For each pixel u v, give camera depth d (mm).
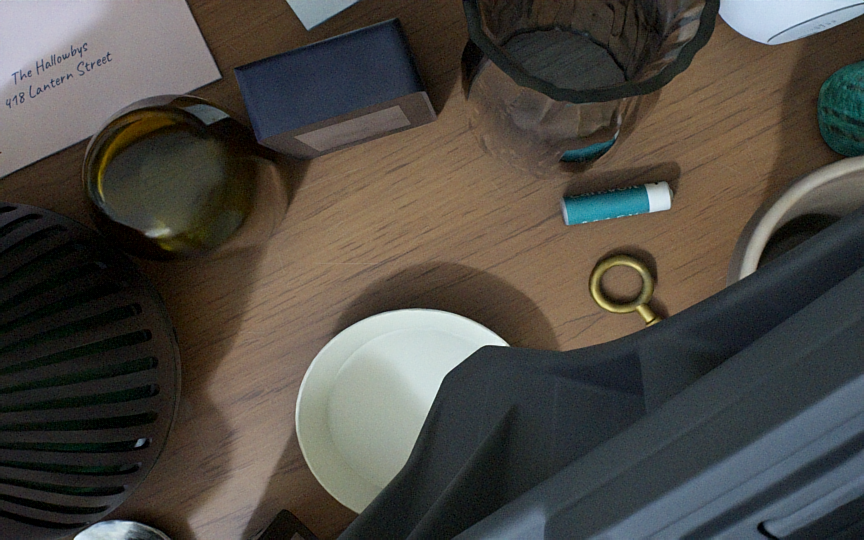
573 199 435
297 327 456
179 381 414
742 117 442
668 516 68
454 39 451
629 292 446
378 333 448
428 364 450
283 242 456
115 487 411
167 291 460
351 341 443
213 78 455
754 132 442
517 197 449
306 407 439
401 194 453
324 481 435
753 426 64
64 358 359
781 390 64
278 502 457
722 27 442
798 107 440
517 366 146
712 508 70
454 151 451
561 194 448
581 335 447
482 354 164
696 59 443
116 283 411
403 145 452
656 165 445
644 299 439
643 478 70
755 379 67
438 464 146
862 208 71
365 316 454
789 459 67
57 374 345
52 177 464
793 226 422
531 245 449
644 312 439
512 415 135
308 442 438
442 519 111
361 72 363
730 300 82
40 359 351
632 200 431
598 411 118
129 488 396
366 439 452
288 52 367
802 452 66
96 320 379
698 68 443
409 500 141
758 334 84
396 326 446
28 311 346
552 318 448
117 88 458
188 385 460
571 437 118
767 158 441
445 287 451
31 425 347
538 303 449
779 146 441
